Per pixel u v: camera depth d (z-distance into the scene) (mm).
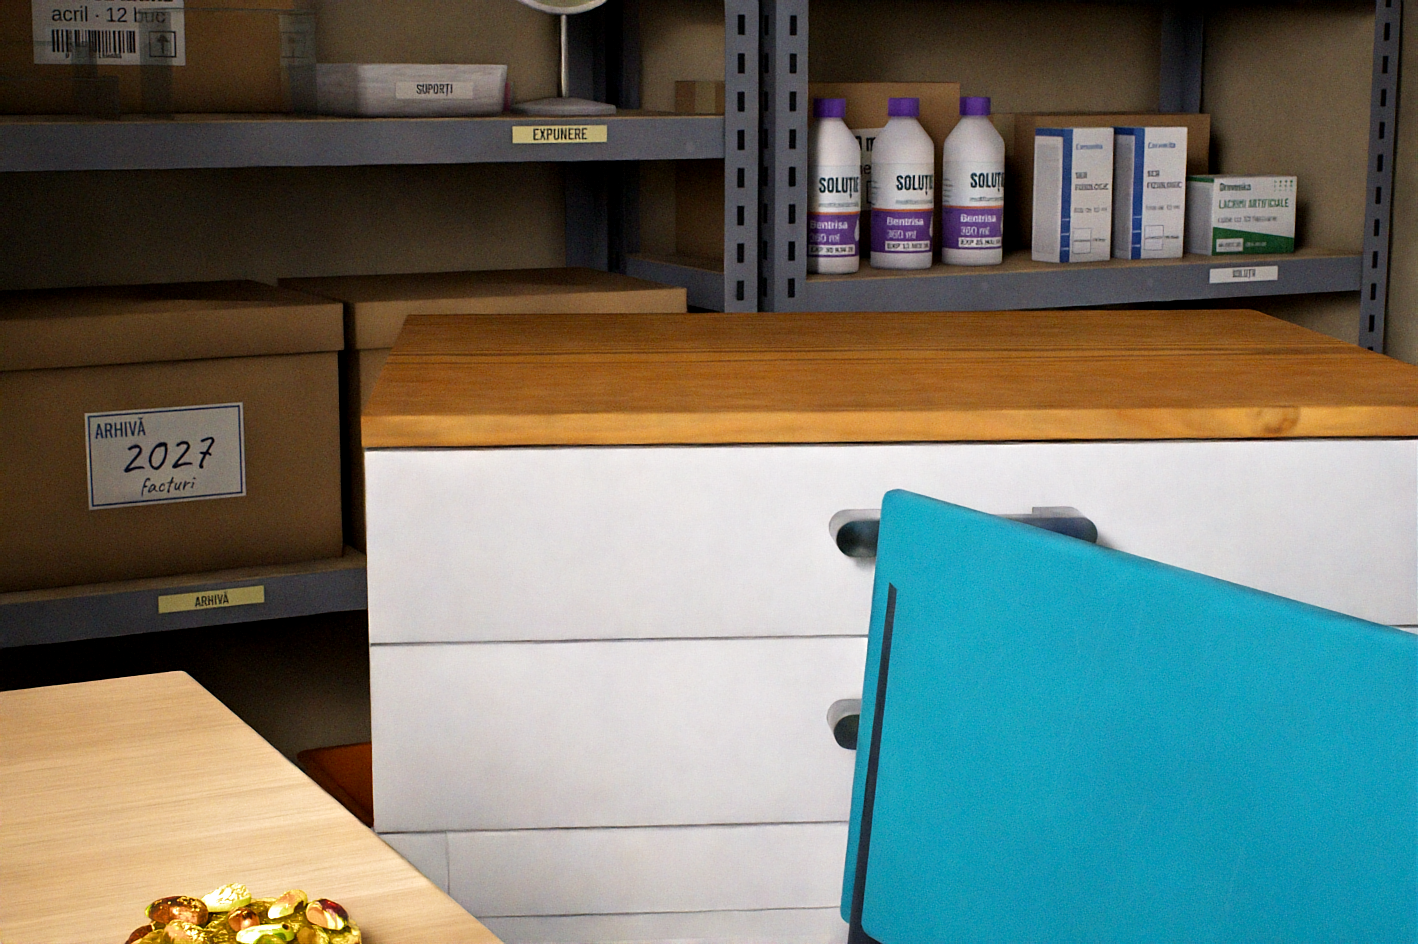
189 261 2578
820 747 1554
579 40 2725
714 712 1543
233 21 2400
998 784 975
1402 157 2841
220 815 851
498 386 1627
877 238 2593
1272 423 1543
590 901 1557
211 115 2324
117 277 2543
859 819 1063
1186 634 877
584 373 1696
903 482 1527
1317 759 818
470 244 2728
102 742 940
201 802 865
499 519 1508
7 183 2474
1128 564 908
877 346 1864
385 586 1509
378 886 779
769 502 1522
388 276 2551
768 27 2410
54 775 897
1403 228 2849
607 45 2769
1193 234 2824
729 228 2408
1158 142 2727
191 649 2649
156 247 2558
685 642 1533
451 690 1525
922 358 1789
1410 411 1550
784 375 1689
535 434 1501
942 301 2548
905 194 2570
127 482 2202
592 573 1520
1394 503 1560
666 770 1547
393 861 803
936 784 1012
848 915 1069
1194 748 872
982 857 983
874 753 1052
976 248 2637
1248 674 848
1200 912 868
